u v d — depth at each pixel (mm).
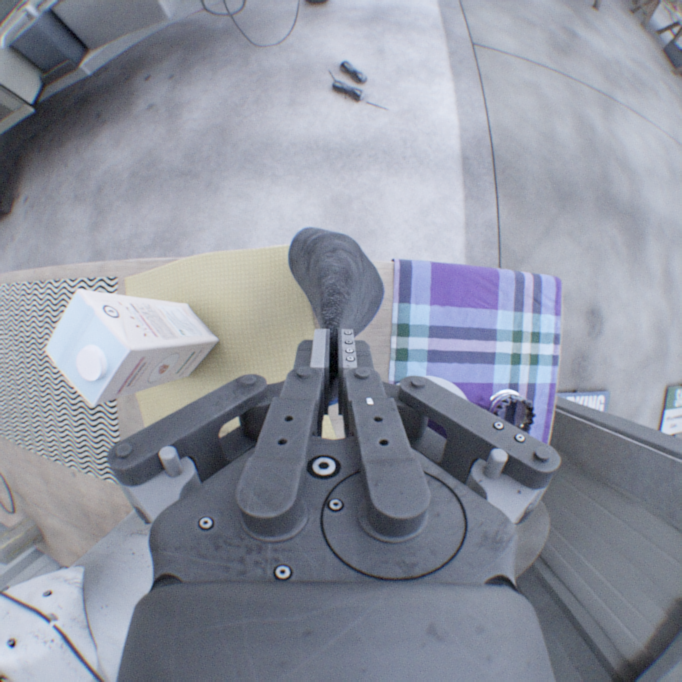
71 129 1249
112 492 439
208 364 431
